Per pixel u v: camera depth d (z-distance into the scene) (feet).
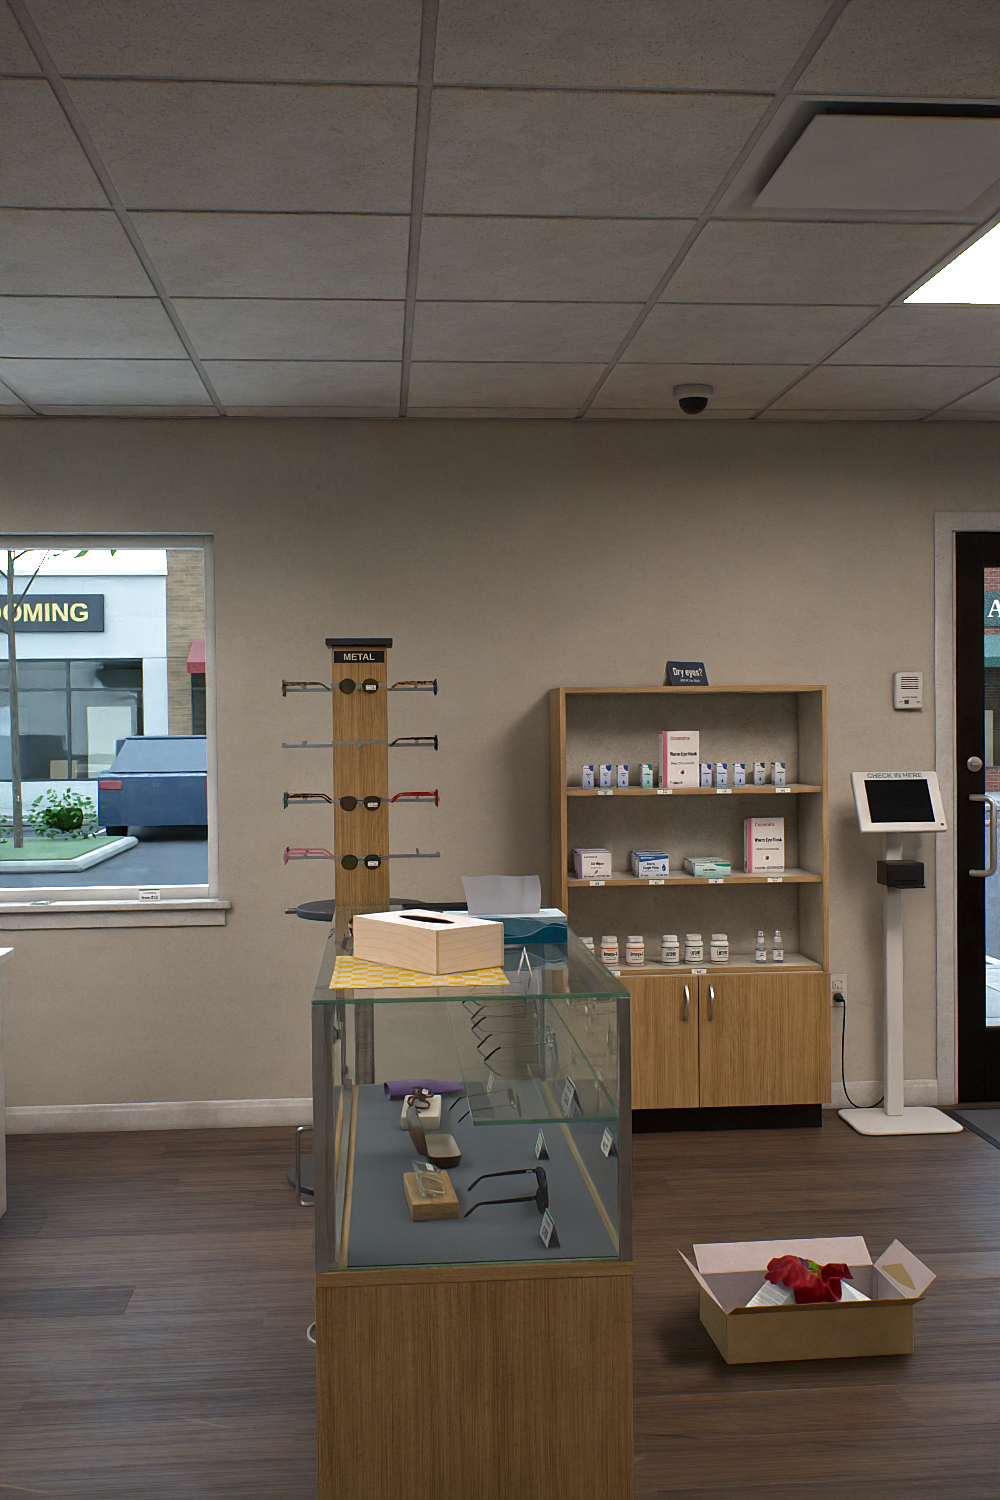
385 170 9.180
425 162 9.099
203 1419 9.498
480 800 16.664
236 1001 16.493
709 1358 10.331
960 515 16.996
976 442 17.034
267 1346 10.613
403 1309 7.469
